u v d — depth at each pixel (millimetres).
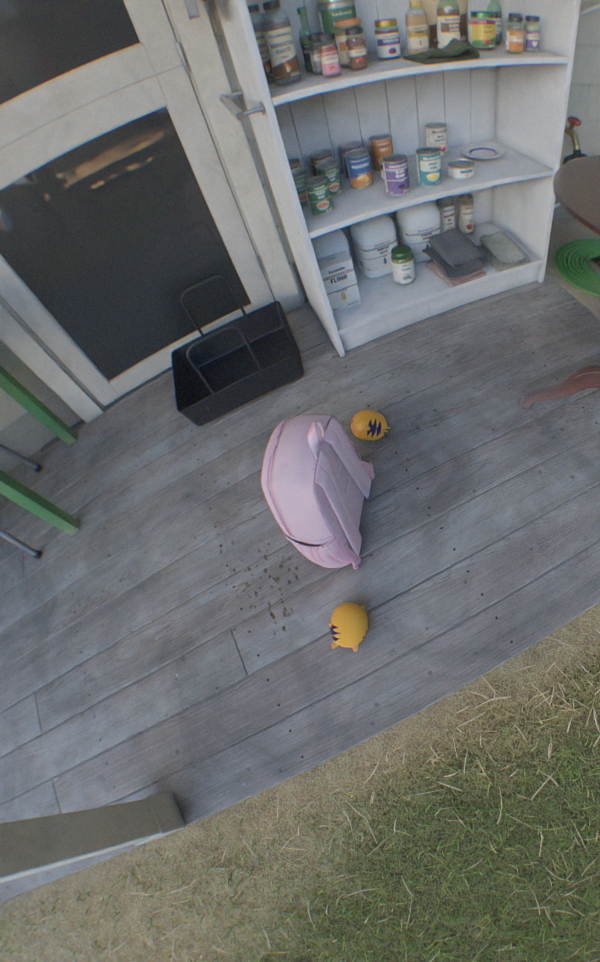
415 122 1140
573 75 1208
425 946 752
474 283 1479
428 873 831
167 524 1187
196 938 716
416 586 1115
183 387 1322
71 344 1111
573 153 1439
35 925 651
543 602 1099
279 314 1464
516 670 1043
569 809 895
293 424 877
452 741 967
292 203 910
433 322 1525
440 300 1493
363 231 1296
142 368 1378
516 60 806
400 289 1444
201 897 765
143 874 770
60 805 809
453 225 1524
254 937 735
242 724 955
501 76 1075
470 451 1284
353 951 739
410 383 1395
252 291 1421
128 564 1124
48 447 1327
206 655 1023
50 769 848
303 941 742
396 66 745
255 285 1407
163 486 1238
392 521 1189
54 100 566
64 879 735
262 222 1205
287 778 907
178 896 759
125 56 586
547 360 1445
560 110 997
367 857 843
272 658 1029
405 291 1438
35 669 967
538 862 841
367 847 853
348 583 1115
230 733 943
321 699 996
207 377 1414
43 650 994
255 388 1319
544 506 1211
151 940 688
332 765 942
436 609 1090
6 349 957
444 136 1165
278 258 1355
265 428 1325
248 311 1481
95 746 894
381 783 920
